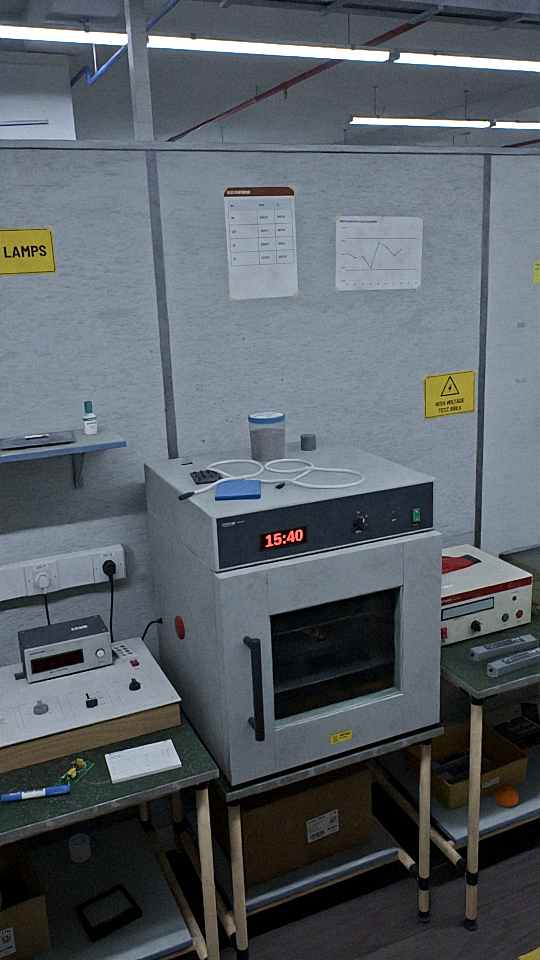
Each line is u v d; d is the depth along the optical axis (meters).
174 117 6.485
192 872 2.493
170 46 3.397
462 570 2.365
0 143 1.945
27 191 2.000
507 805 2.406
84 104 5.807
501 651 2.178
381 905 2.337
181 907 2.128
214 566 1.759
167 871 2.253
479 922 2.264
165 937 2.007
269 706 1.864
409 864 2.300
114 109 6.043
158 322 2.205
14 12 3.644
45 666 1.989
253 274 2.284
